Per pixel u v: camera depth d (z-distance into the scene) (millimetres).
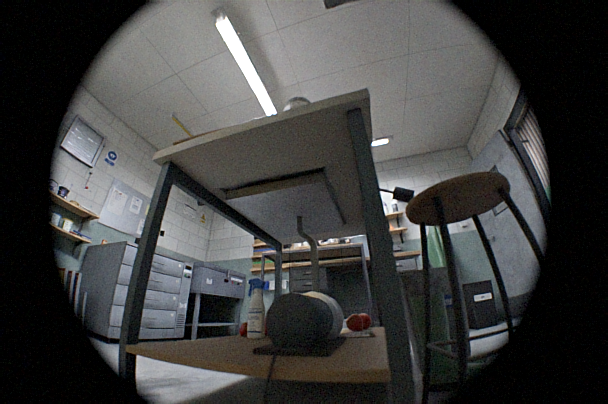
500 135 2232
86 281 1808
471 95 2450
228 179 924
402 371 328
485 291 2111
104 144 2402
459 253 2689
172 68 2121
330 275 2818
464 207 645
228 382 942
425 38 1899
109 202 2379
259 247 3641
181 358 451
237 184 997
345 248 2144
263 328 913
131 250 1858
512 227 2154
